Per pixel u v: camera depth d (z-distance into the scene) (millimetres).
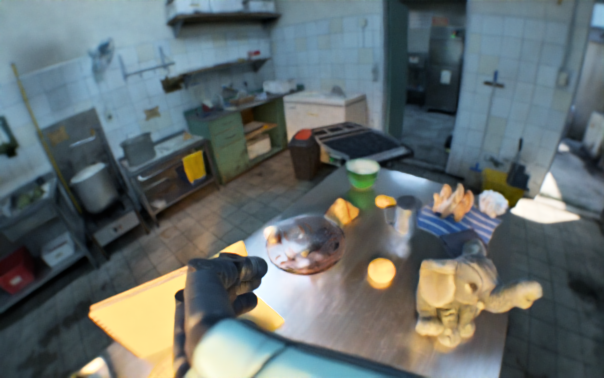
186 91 2559
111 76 1835
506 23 1458
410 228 710
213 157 2626
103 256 1868
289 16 2864
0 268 1148
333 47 2743
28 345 1013
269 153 3309
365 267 643
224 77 2904
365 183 930
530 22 1313
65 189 1757
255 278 109
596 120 2460
